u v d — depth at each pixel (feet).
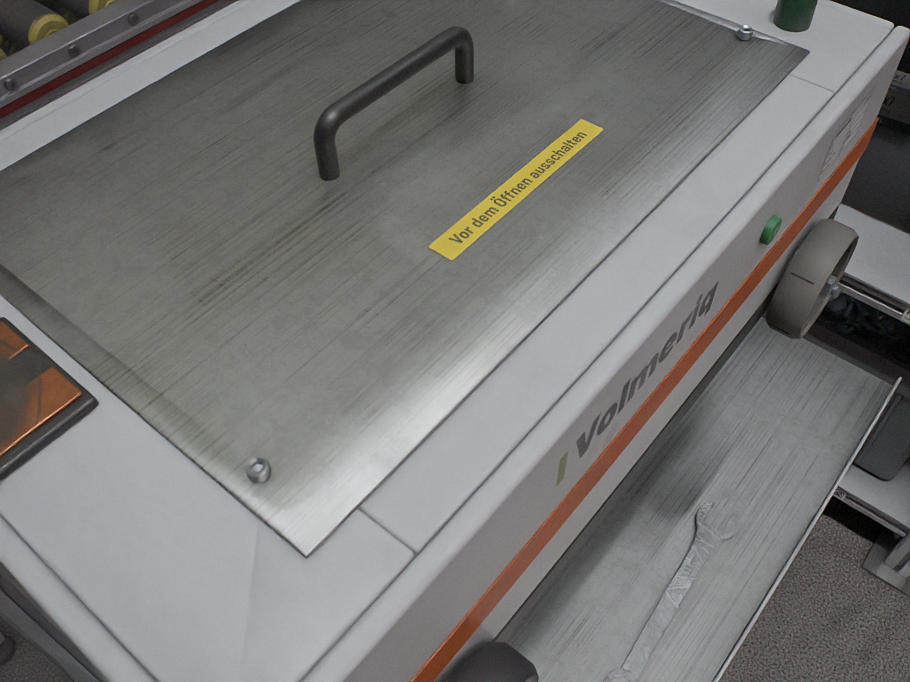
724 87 1.719
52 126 1.691
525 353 1.298
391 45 1.836
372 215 1.486
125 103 1.718
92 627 1.032
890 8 5.743
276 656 1.007
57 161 1.602
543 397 1.244
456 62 1.709
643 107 1.678
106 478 1.167
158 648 1.015
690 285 1.390
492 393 1.251
